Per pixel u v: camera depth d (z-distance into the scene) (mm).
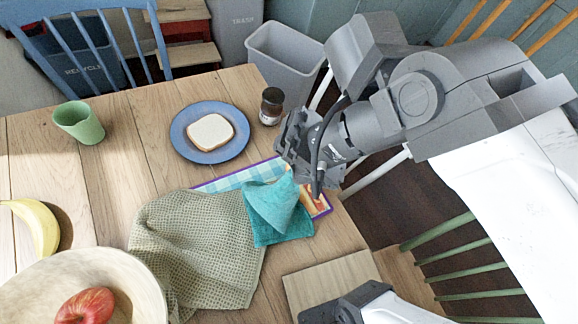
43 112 628
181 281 497
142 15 1574
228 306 481
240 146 656
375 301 367
